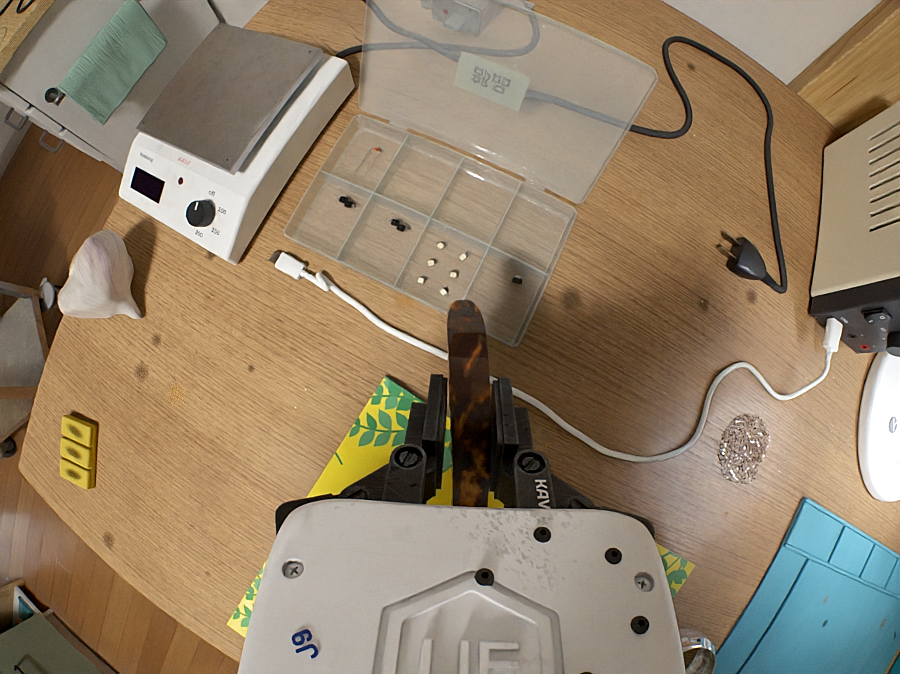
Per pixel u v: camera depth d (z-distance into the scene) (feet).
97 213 3.391
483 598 0.252
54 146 3.491
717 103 0.905
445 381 0.537
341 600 0.245
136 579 0.779
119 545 0.787
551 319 0.845
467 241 0.860
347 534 0.294
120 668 2.899
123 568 0.781
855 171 0.727
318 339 0.840
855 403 0.825
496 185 0.872
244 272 0.853
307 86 0.772
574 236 0.862
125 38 1.553
